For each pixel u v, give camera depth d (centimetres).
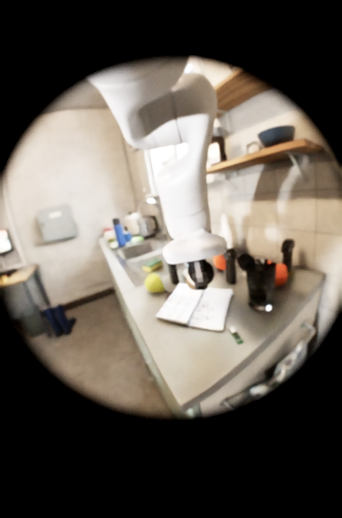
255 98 55.2
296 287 47.9
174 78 8.6
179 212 21.7
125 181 221.9
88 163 196.2
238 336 35.8
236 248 87.4
